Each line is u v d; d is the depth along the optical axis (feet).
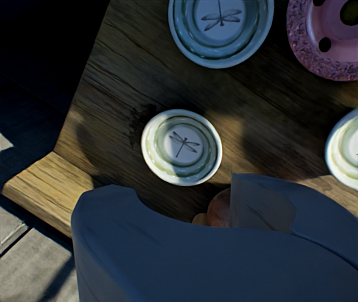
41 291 1.050
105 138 1.247
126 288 0.202
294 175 1.102
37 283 1.064
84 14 2.270
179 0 0.896
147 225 0.281
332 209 0.311
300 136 1.034
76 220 0.307
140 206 0.326
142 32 1.020
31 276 1.071
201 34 0.945
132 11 0.999
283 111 1.013
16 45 2.267
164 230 0.272
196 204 1.273
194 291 0.196
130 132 1.203
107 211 0.319
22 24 2.589
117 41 1.056
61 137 1.306
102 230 0.274
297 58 0.878
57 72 2.275
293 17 0.834
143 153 1.139
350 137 0.965
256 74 0.984
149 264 0.224
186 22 0.935
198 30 0.942
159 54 1.038
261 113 1.035
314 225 0.279
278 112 1.018
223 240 0.255
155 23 0.996
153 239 0.257
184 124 1.094
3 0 1.310
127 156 1.258
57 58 2.448
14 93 1.815
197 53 0.949
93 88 1.161
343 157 0.995
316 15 0.845
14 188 1.098
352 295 0.192
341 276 0.210
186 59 1.021
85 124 1.243
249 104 1.032
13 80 1.917
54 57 2.435
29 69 2.106
